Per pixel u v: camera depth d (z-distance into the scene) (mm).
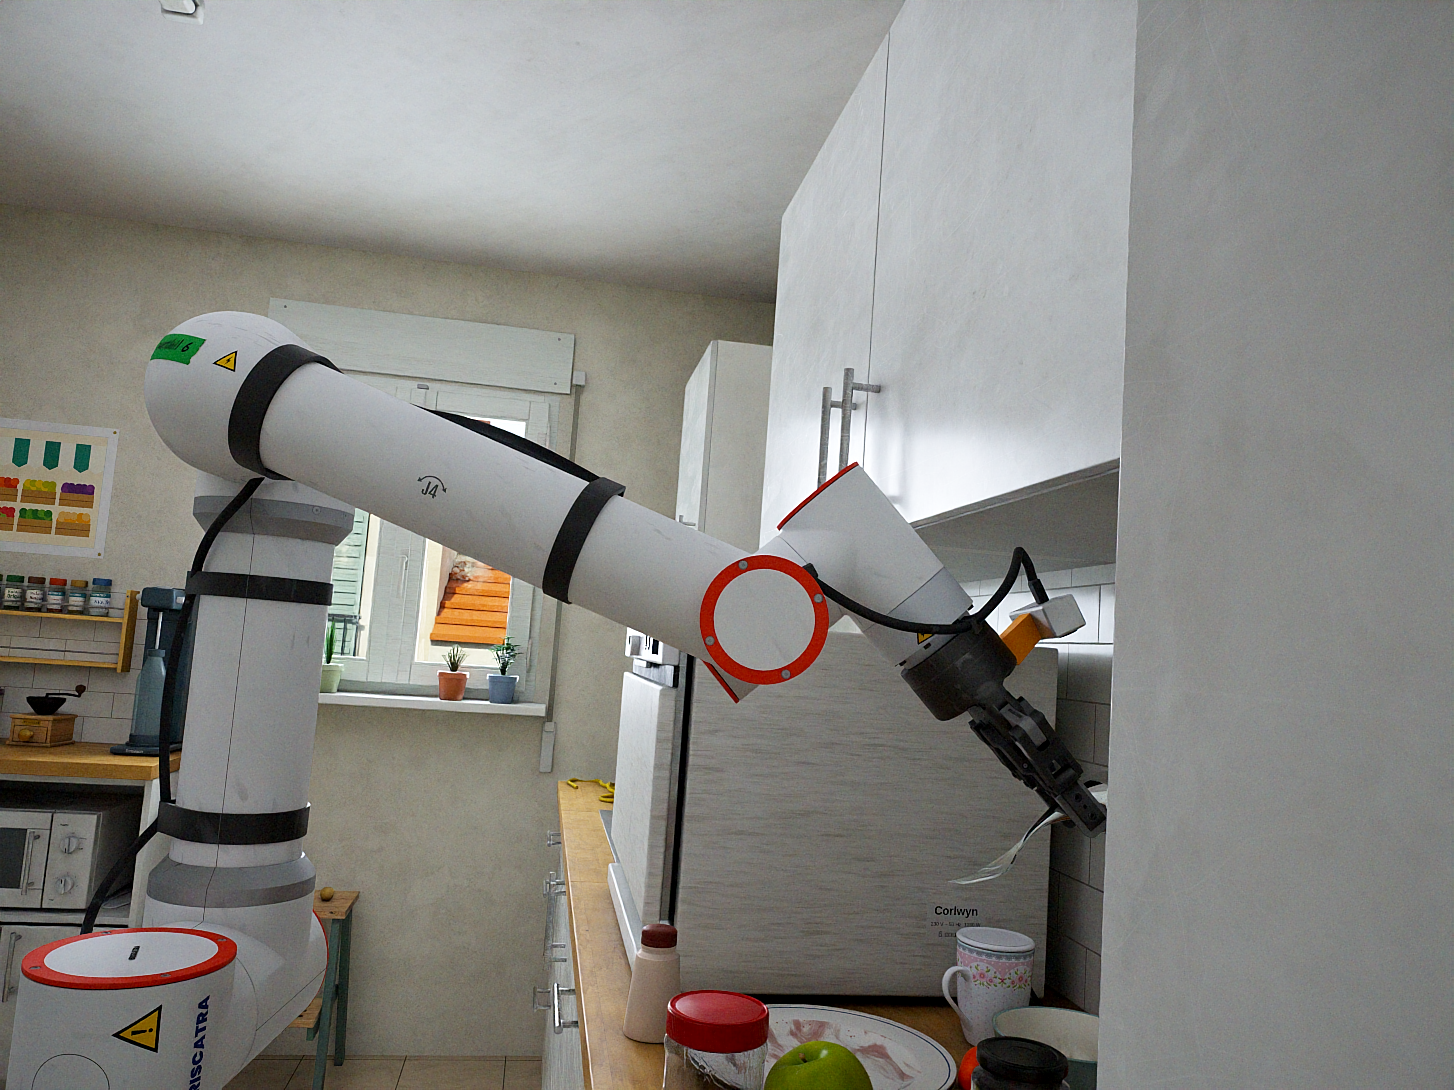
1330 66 147
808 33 2029
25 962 616
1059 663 1417
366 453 643
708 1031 823
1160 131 189
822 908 1234
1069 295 775
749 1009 865
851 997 1268
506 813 3321
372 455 643
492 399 3370
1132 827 179
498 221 3063
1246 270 162
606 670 3412
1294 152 153
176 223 3261
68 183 3010
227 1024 657
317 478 656
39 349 3186
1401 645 126
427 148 2630
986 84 973
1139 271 192
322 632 806
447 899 3270
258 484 737
